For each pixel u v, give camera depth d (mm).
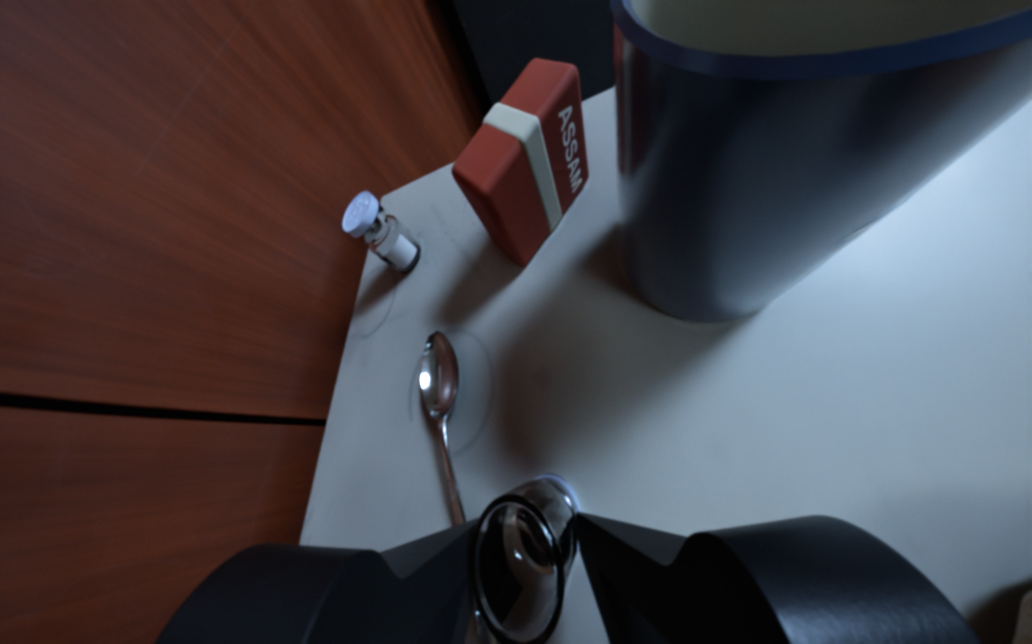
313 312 206
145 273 127
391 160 313
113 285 117
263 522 160
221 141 162
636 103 54
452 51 511
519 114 108
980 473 65
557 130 114
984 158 84
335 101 247
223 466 146
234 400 155
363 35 290
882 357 80
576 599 93
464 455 130
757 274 67
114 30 123
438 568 53
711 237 62
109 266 116
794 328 92
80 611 97
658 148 55
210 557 136
